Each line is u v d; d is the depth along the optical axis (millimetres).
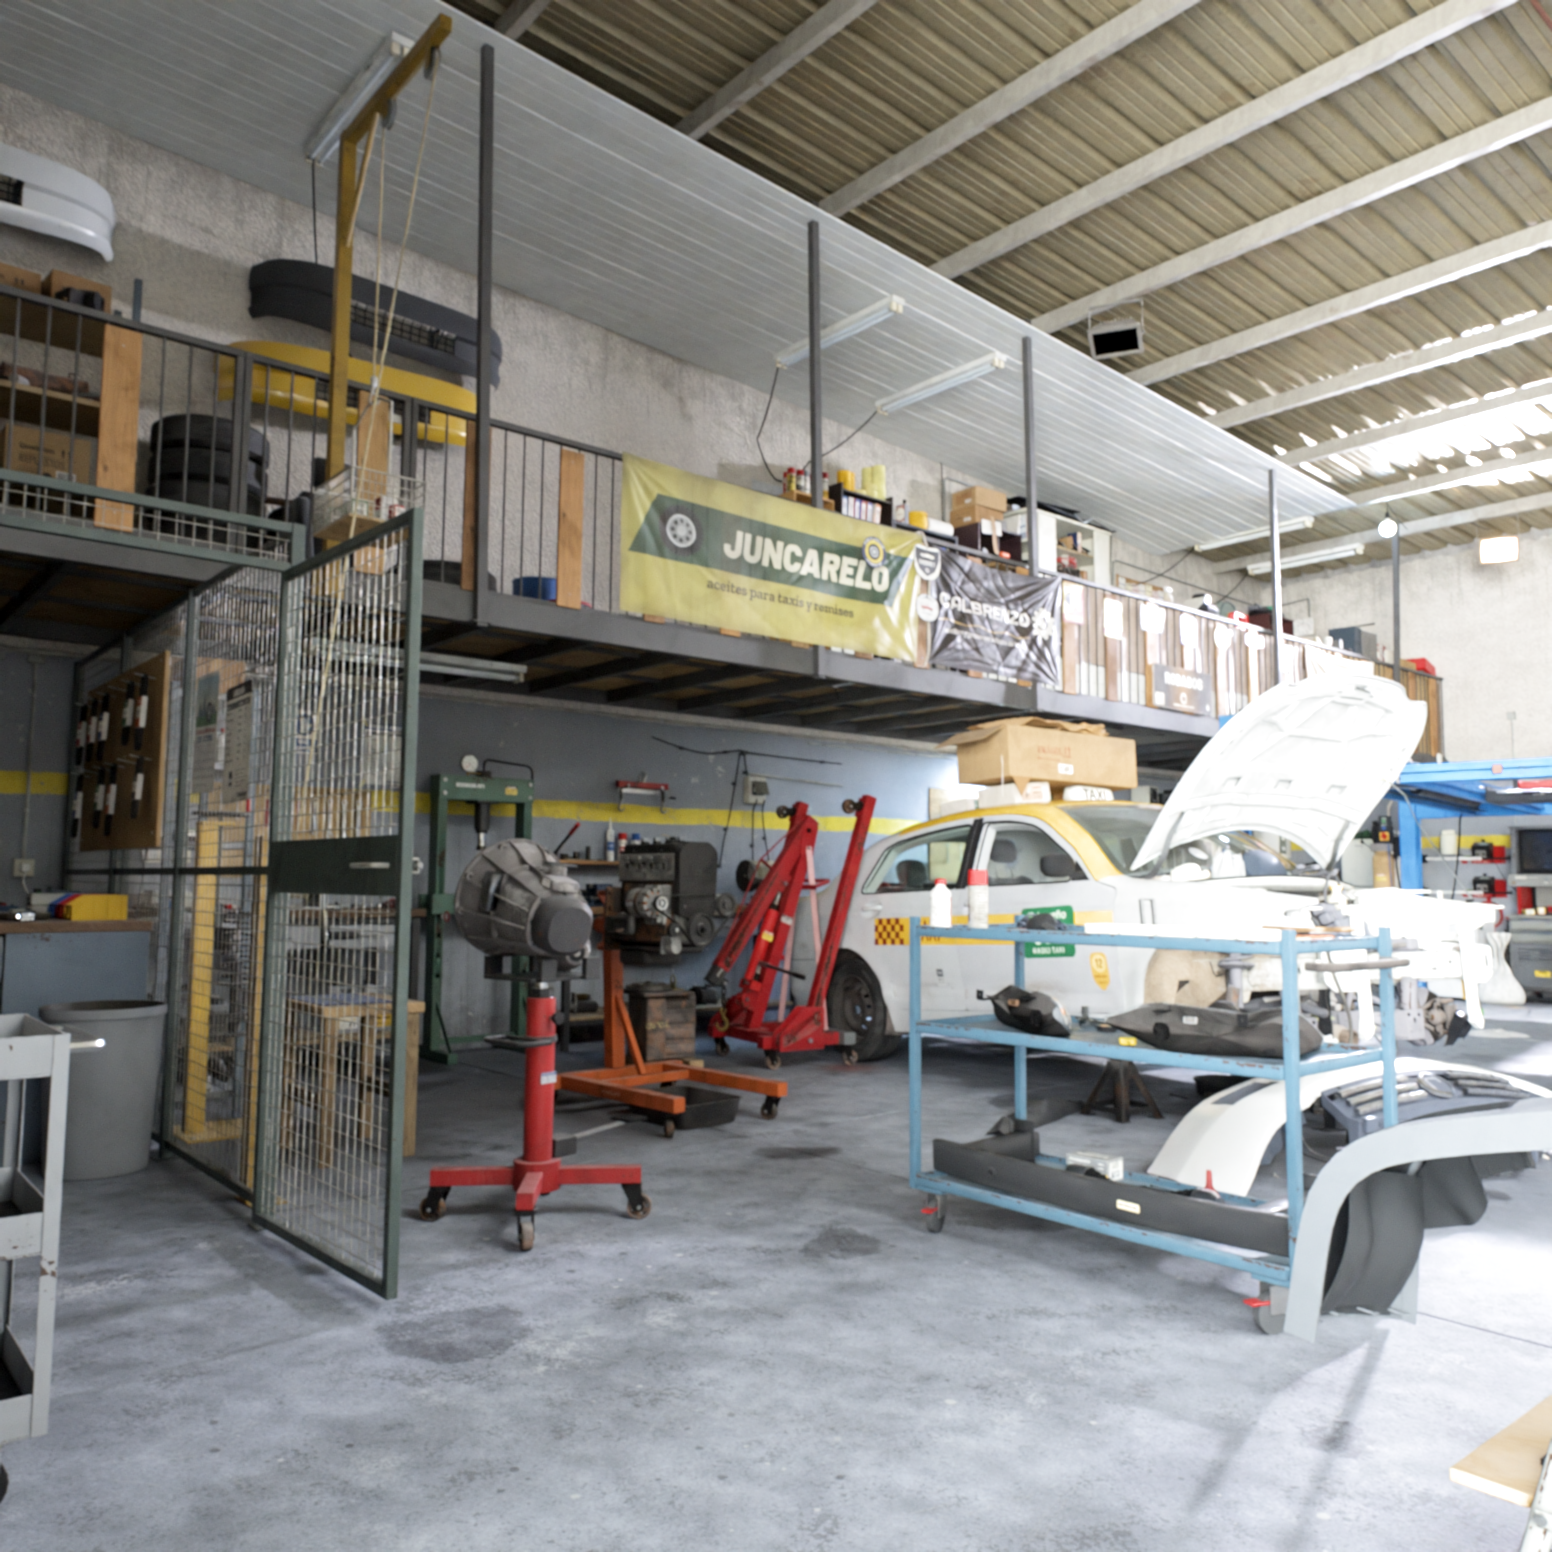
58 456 6307
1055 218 7323
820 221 7426
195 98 6561
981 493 11024
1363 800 6277
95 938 4791
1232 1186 4119
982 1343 2883
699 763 9221
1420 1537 2037
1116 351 8268
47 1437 2360
